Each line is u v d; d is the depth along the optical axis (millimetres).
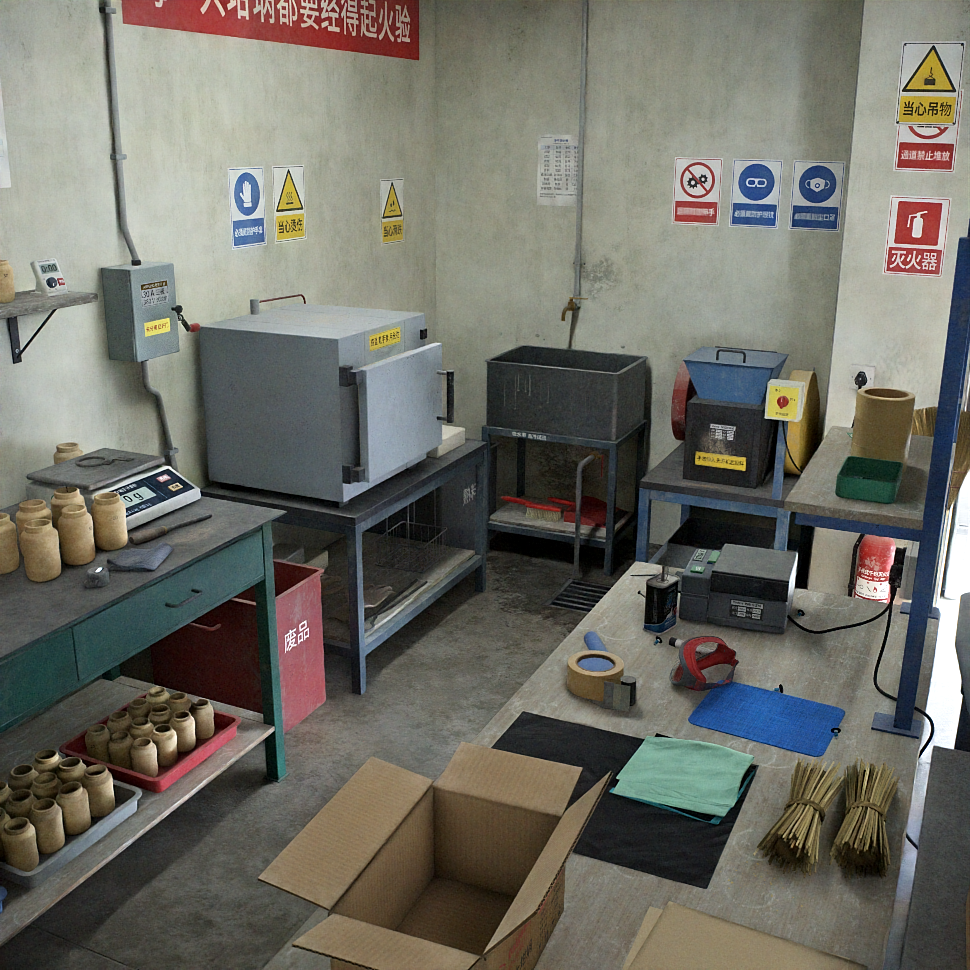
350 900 1252
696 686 1971
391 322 3575
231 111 3572
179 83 3329
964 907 1468
